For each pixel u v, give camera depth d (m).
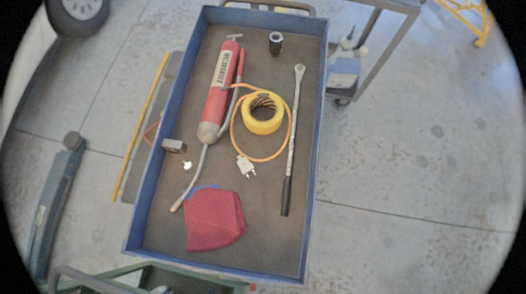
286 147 0.644
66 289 0.522
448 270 1.177
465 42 1.732
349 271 1.186
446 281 1.157
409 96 1.537
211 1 1.807
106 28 1.722
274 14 0.717
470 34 1.770
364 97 1.527
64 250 1.188
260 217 0.583
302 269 0.525
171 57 1.415
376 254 1.214
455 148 1.417
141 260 1.190
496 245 1.210
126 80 1.555
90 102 1.499
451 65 1.640
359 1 0.766
